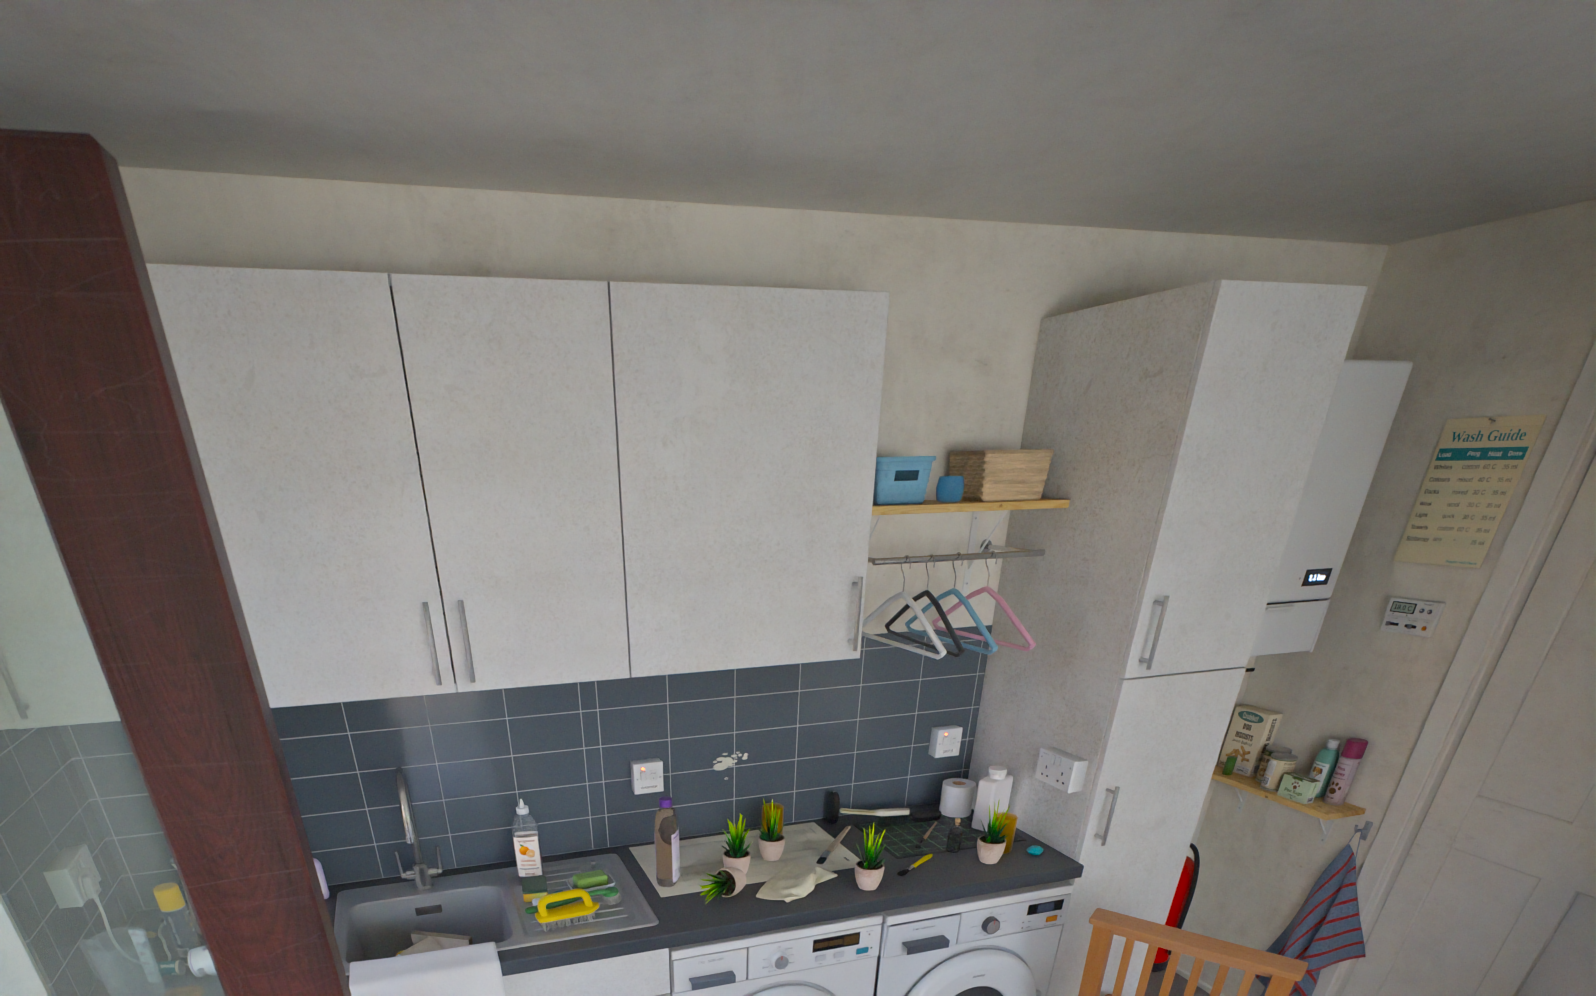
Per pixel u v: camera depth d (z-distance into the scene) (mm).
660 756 2526
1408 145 1644
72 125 1418
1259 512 2073
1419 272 2381
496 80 1285
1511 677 2368
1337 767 2762
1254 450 1985
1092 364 2116
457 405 1685
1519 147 1669
